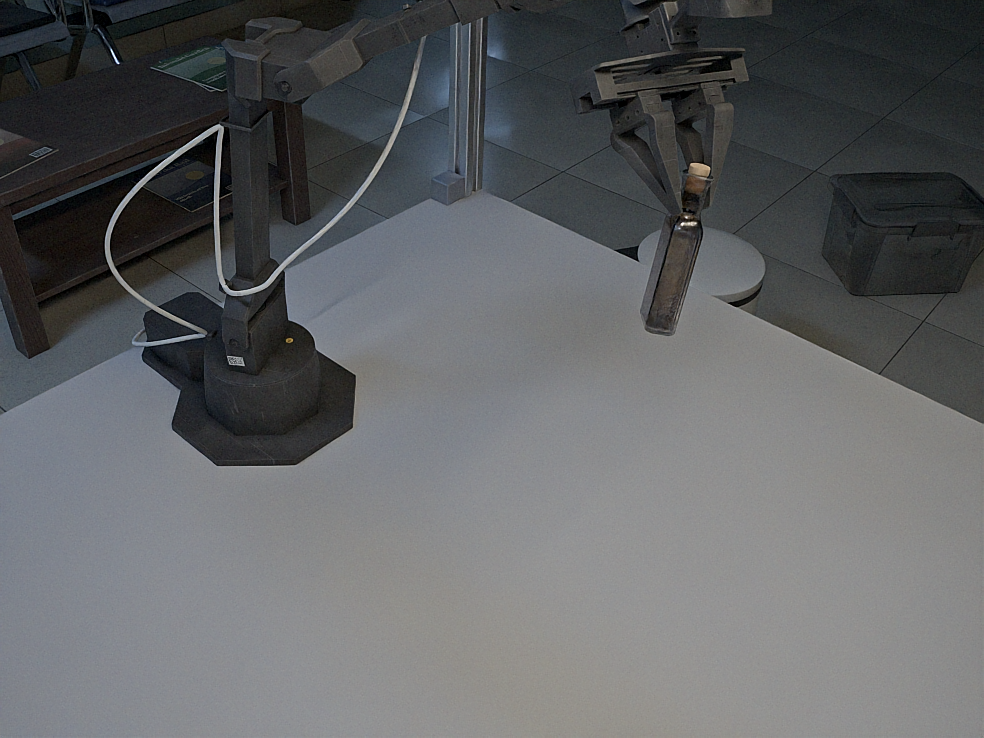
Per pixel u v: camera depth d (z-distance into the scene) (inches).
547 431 44.74
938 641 36.26
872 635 36.41
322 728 32.77
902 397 47.46
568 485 42.10
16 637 35.05
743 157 130.60
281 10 168.28
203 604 36.57
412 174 123.57
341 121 135.01
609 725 33.22
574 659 35.26
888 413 46.48
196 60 105.33
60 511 39.90
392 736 32.64
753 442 44.60
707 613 37.03
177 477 41.67
